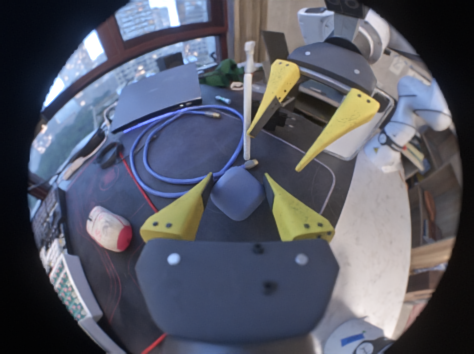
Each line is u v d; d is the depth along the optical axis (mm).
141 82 329
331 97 797
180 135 290
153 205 202
